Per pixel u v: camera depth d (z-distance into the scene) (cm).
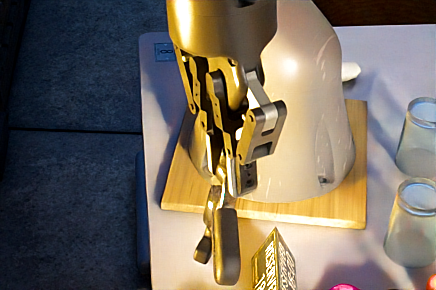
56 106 251.7
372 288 113.1
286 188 121.5
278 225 121.0
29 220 214.7
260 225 120.8
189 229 119.1
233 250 65.8
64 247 208.6
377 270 115.7
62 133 242.3
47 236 210.9
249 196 121.8
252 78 61.3
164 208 121.4
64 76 263.6
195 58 64.2
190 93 68.9
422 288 113.7
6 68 248.4
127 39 282.1
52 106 251.6
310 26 117.7
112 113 251.2
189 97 69.3
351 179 127.6
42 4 295.3
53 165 231.5
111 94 258.3
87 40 279.9
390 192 128.1
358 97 146.2
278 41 114.4
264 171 120.5
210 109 67.0
